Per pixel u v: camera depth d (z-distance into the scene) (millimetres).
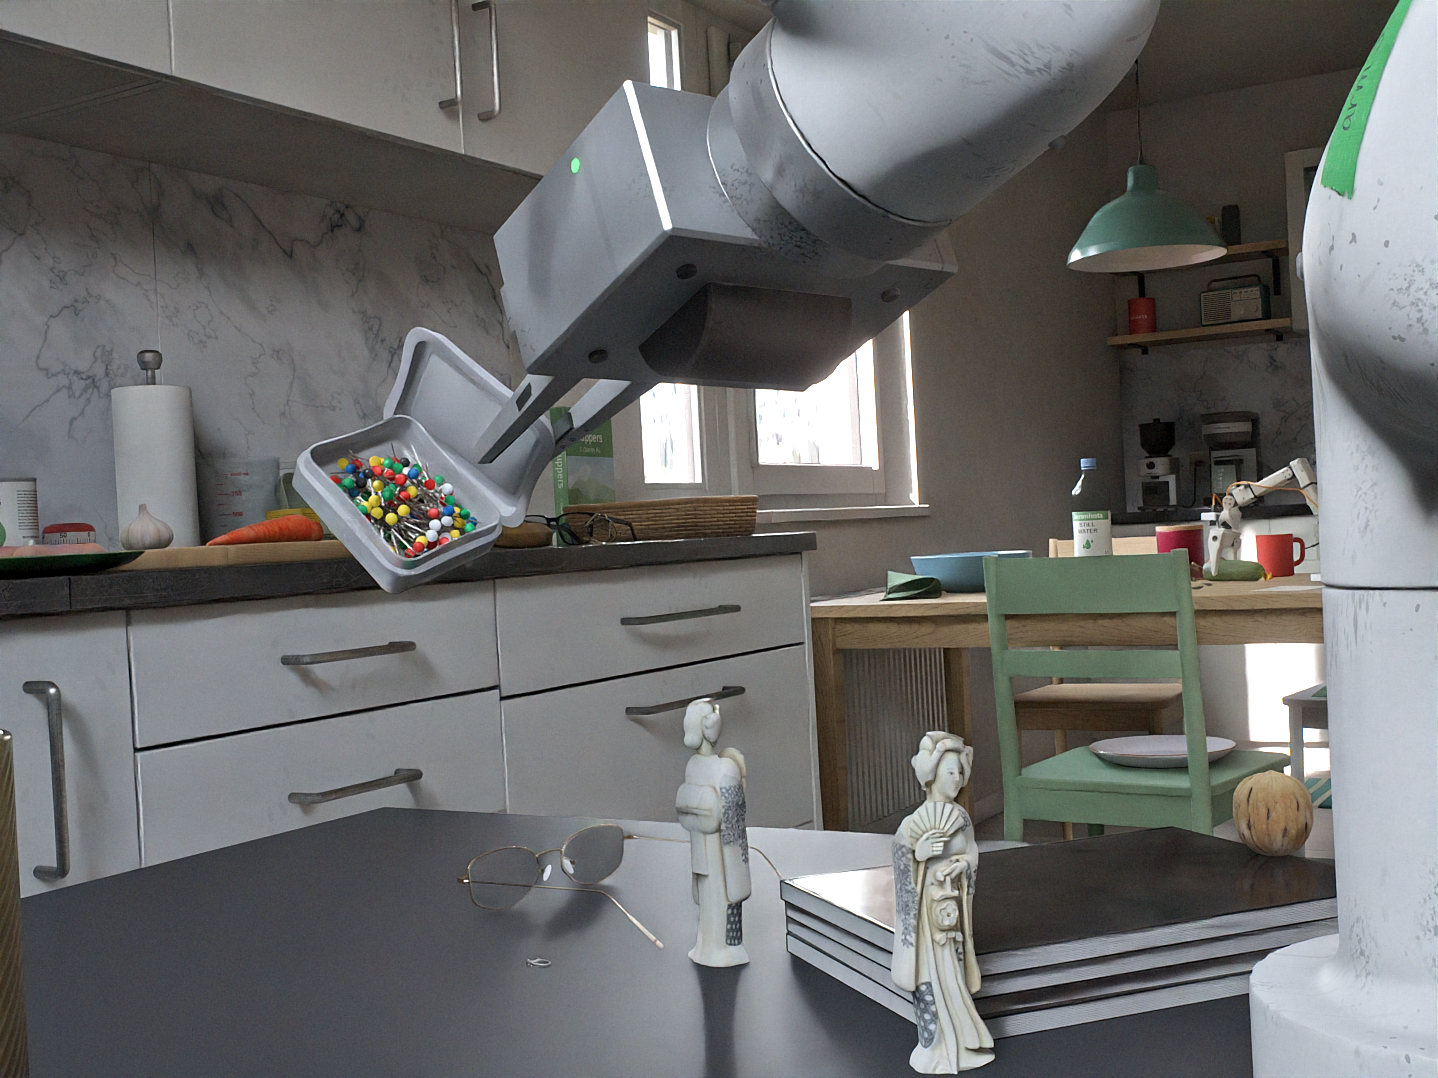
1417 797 366
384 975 790
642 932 848
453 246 2841
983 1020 641
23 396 2087
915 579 3504
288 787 1661
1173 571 2635
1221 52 5536
